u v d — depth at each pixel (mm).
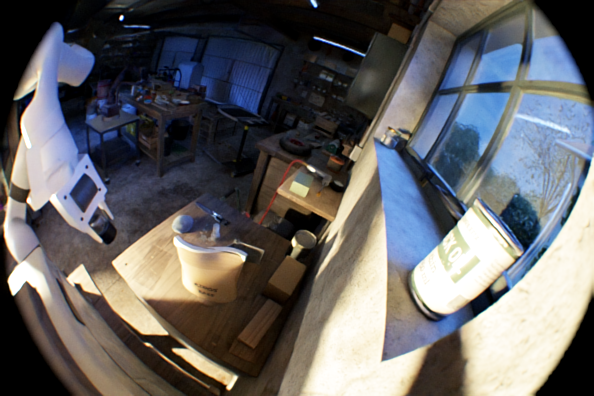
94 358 66
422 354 63
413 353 69
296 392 139
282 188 736
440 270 124
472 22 284
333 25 2490
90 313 179
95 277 752
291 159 1337
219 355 323
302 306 404
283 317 476
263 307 433
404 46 800
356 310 168
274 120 4479
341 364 121
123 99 1578
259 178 1525
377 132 830
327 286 318
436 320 123
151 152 1914
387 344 99
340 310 203
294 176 847
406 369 64
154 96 1695
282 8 2373
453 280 110
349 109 4175
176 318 349
